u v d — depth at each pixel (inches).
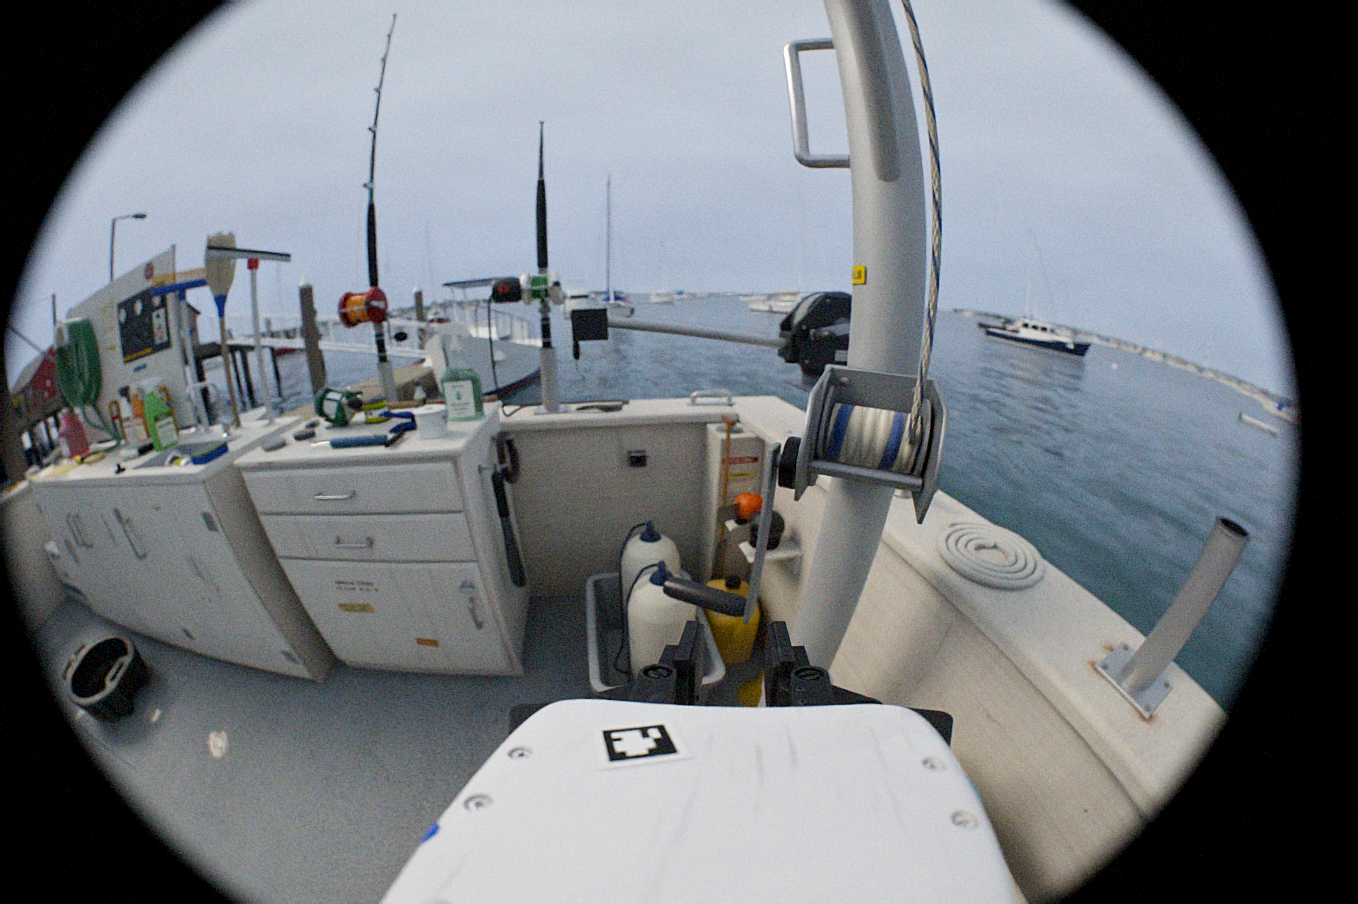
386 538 34.13
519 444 51.33
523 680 44.48
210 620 31.86
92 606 28.29
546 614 56.81
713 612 45.46
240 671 35.49
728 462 47.02
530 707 4.25
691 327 34.62
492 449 44.29
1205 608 5.41
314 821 19.62
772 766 2.36
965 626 17.88
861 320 14.32
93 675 18.24
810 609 19.67
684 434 53.65
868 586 27.95
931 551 21.10
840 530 17.35
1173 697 5.86
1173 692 6.08
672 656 5.65
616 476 54.71
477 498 36.98
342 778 26.08
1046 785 8.75
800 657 5.27
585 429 51.72
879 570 26.71
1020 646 12.96
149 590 29.05
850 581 17.89
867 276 13.47
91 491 22.60
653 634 35.16
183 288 31.06
